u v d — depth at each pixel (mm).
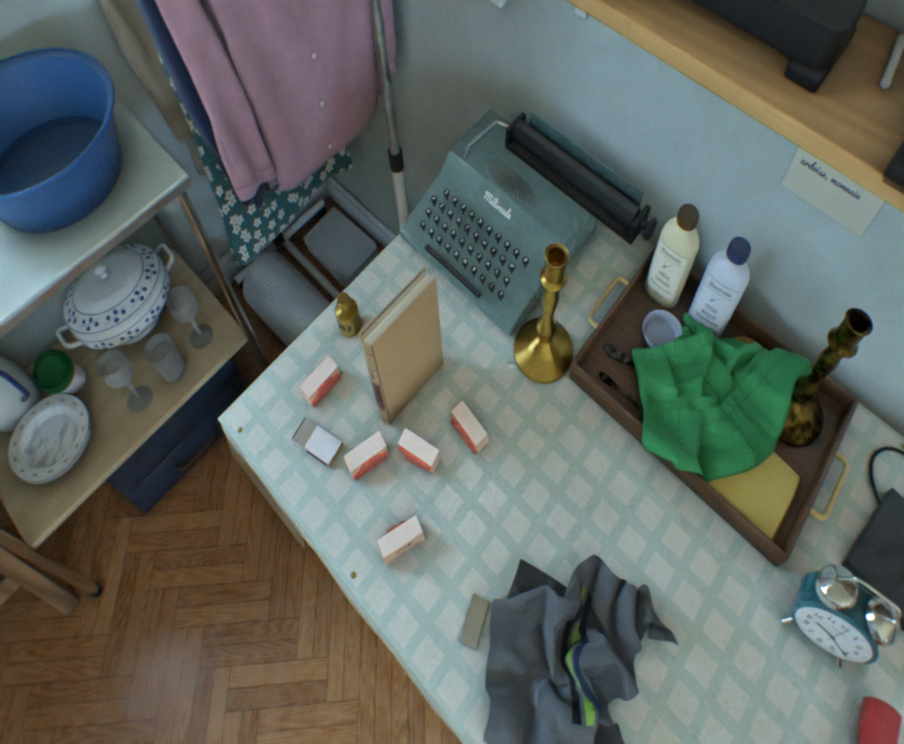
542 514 859
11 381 1320
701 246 1038
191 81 1063
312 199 2101
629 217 961
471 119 1316
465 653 775
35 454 1383
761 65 632
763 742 733
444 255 1039
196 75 975
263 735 1396
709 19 668
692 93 891
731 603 806
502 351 981
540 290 1002
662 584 816
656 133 977
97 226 1098
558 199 1029
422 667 767
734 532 849
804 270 916
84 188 1061
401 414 928
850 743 733
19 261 1061
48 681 1443
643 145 1010
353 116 1322
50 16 1233
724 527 853
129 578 1553
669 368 932
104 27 1323
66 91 1168
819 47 592
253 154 1156
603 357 971
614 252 1076
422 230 1062
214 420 1672
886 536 830
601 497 871
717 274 892
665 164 998
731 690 759
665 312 990
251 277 1783
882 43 651
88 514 1628
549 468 890
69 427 1414
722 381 923
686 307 1017
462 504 864
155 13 965
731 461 865
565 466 892
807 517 860
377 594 807
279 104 1146
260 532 1610
